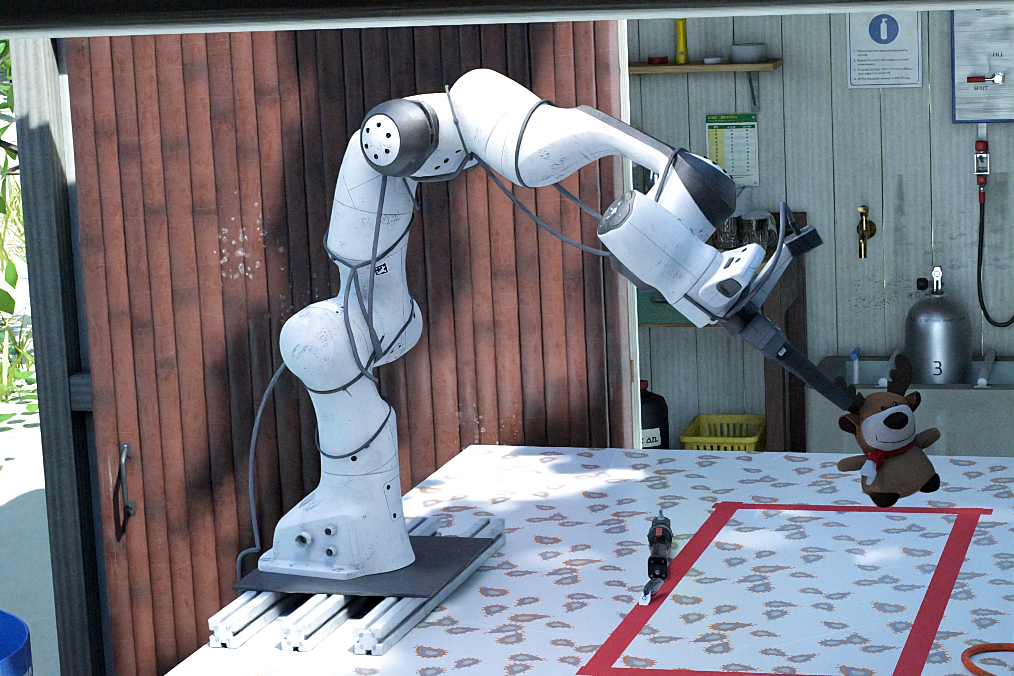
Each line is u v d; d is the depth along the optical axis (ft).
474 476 14.077
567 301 15.013
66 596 16.424
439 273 15.004
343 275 11.662
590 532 12.774
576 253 14.955
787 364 10.125
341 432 11.558
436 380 15.128
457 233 14.960
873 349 23.771
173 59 14.833
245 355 15.146
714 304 10.063
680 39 23.306
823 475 13.728
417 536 12.260
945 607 11.216
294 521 11.731
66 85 15.992
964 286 23.450
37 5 0.680
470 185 14.908
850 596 11.455
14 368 31.524
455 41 14.757
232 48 14.813
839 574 11.816
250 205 14.971
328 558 11.675
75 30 0.683
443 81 14.807
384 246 11.354
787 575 11.840
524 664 10.693
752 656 10.656
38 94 15.809
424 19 0.659
